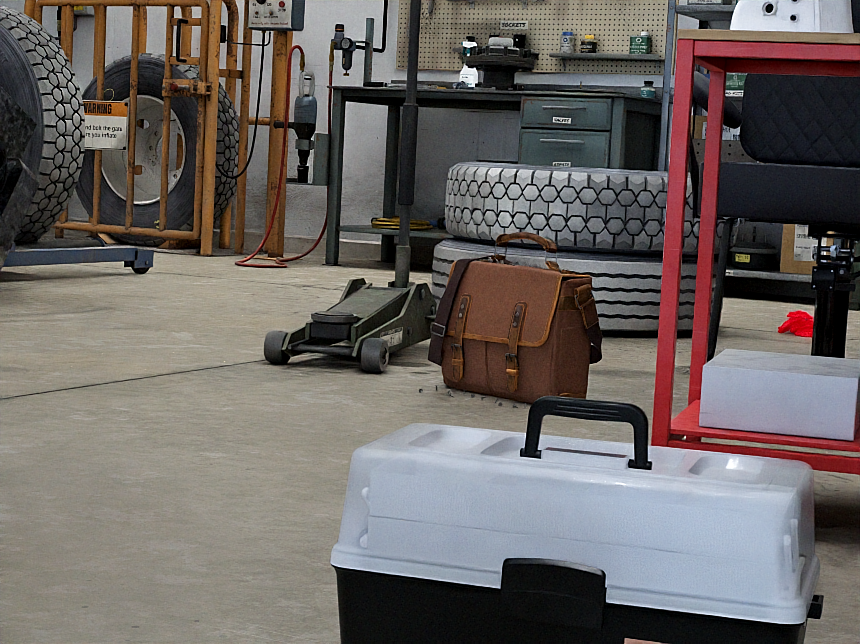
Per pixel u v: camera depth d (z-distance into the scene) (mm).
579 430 3523
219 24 8425
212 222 8531
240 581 2148
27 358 4218
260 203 9300
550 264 3896
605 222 5452
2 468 2801
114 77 9013
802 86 4622
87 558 2225
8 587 2062
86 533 2367
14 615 1942
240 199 8765
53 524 2412
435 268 5875
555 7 8347
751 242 7597
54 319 5168
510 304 3893
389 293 4719
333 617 2003
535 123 7738
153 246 9072
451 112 8693
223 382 3968
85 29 9813
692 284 5599
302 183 8207
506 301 3905
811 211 4118
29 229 6667
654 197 5469
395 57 8831
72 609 1979
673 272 2604
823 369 2692
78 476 2767
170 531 2406
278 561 2263
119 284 6574
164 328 5075
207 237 8520
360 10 8915
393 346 4558
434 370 4400
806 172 4116
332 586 2146
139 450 3030
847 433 2603
